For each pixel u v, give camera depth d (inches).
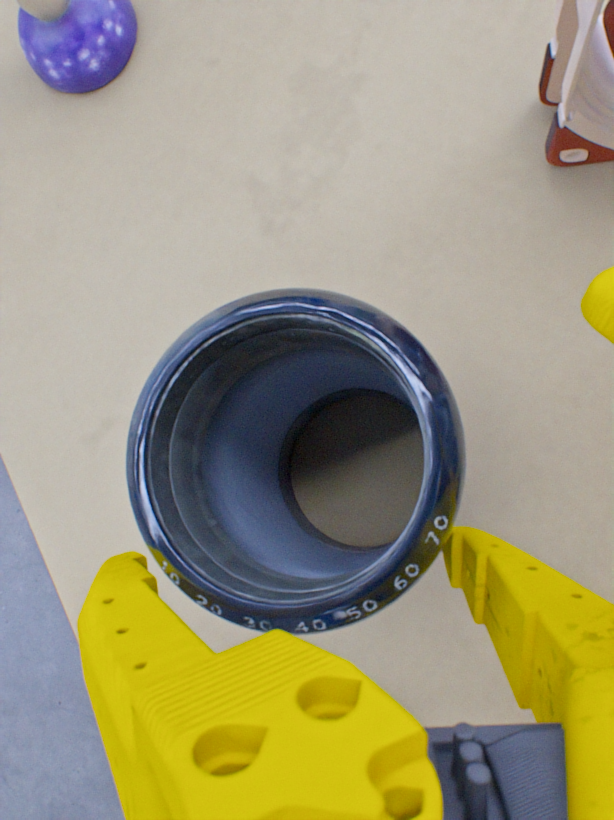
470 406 8.04
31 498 8.98
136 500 4.20
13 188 9.51
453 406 4.00
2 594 46.38
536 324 7.99
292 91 8.87
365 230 8.50
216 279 8.81
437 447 3.86
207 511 4.95
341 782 1.99
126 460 4.32
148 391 4.25
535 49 8.33
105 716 3.41
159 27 9.33
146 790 2.59
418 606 7.92
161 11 9.35
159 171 9.12
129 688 3.26
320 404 7.96
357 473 8.21
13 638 45.90
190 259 8.90
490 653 7.72
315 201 8.66
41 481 8.98
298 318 4.20
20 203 9.47
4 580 46.46
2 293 9.38
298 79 8.87
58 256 9.27
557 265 8.01
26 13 8.94
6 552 46.64
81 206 9.28
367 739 2.15
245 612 3.99
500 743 2.52
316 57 8.86
